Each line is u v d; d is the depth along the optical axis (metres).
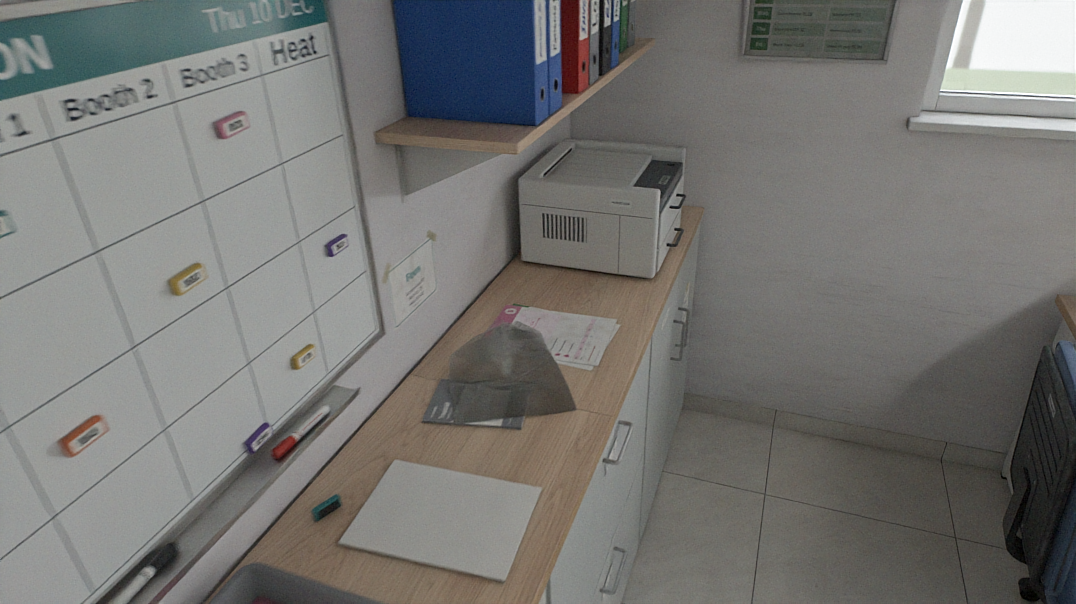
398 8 1.321
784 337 2.577
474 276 1.886
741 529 2.322
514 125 1.345
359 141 1.298
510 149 1.251
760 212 2.384
